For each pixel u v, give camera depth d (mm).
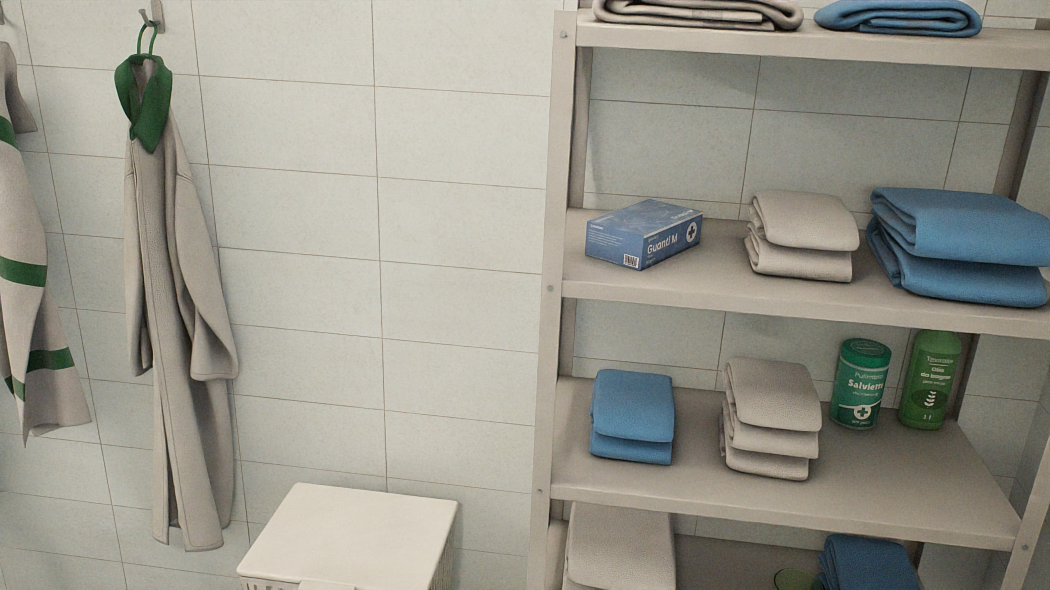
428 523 1967
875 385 1750
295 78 1805
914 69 1626
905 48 1203
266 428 2158
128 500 2314
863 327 1833
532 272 1895
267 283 2001
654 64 1690
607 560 1713
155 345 1907
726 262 1524
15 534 2422
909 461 1687
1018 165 1657
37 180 1985
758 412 1567
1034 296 1352
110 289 2069
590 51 1696
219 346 2016
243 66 1812
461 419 2065
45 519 2384
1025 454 1876
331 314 2007
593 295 1412
